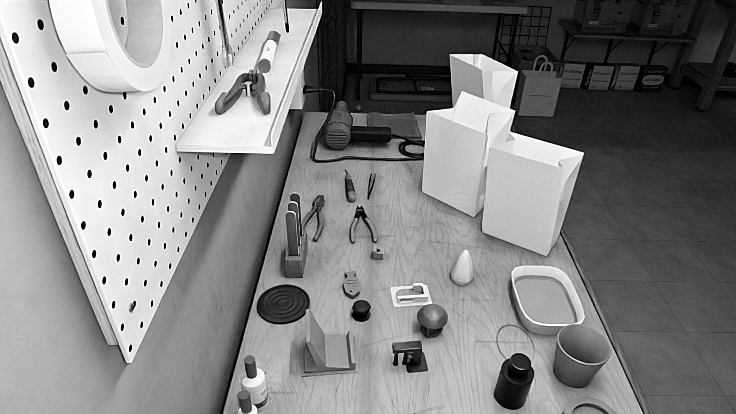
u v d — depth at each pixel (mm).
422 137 1457
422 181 1206
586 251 2472
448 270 998
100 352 412
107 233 373
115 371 437
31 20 280
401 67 4332
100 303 391
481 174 1082
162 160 472
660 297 2221
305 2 1614
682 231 2624
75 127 328
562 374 780
